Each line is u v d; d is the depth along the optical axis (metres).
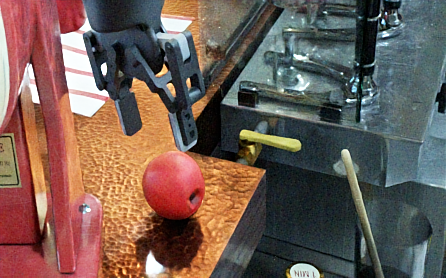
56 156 0.585
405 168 0.815
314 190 0.934
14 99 0.450
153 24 0.631
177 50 0.607
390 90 0.865
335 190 0.916
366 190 0.890
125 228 0.711
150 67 0.648
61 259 0.606
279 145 0.825
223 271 0.671
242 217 0.702
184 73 0.614
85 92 0.955
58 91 0.565
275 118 0.870
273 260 0.969
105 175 0.792
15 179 0.619
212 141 0.917
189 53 0.615
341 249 0.945
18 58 0.441
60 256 0.606
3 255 0.644
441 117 0.945
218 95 0.913
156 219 0.715
